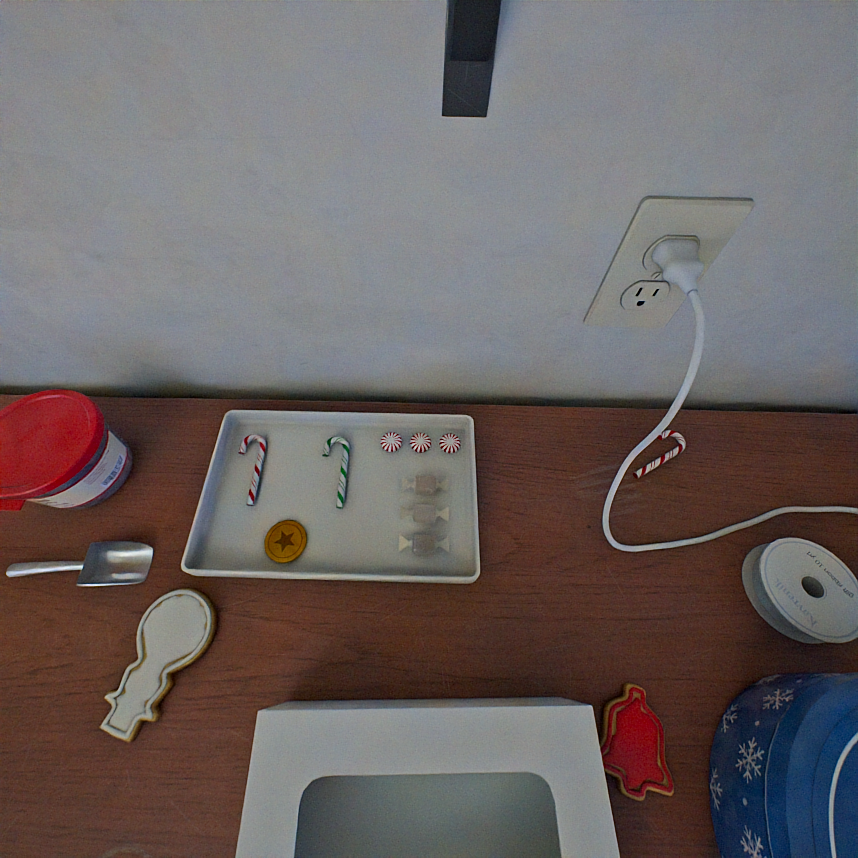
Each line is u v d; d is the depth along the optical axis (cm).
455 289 33.0
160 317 36.4
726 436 42.0
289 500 38.1
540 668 31.9
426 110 22.2
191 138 23.6
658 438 41.7
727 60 20.1
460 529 36.9
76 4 18.9
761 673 31.9
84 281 33.0
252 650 32.4
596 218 27.4
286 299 34.3
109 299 34.7
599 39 19.5
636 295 32.3
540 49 19.8
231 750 29.3
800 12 18.5
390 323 36.6
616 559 36.0
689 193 25.7
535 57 20.1
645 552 36.3
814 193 25.6
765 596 33.7
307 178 25.5
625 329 36.5
